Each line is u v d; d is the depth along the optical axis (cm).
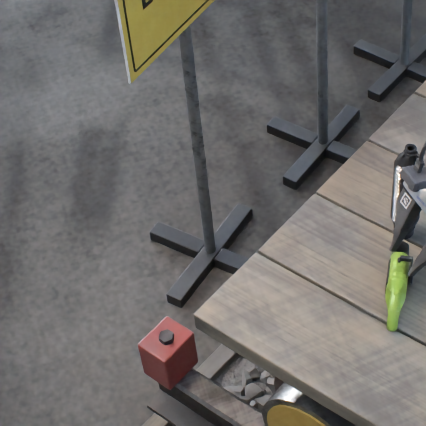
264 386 205.9
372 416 139.0
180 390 178.6
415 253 159.0
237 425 172.4
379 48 282.7
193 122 205.4
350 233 163.0
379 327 149.6
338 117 263.7
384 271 157.0
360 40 285.8
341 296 154.4
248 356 150.7
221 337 152.7
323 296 154.5
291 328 150.8
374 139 177.7
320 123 251.9
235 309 154.1
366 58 284.1
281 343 149.1
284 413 155.5
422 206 144.7
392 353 146.2
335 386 143.1
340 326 150.3
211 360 209.0
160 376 176.5
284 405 154.3
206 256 234.1
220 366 207.8
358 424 141.3
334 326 150.4
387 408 139.7
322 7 226.1
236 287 157.1
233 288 157.0
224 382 207.2
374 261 158.5
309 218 165.9
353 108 265.7
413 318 150.2
